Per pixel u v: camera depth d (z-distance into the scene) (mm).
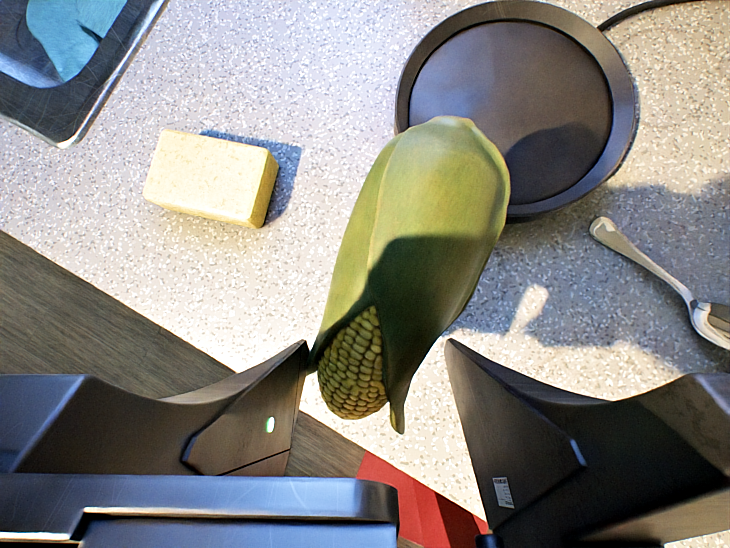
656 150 253
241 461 83
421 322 116
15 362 1233
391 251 106
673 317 238
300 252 264
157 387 1183
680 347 236
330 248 263
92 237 279
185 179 248
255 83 284
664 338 237
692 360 234
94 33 502
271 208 270
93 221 280
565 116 245
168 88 290
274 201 271
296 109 279
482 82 253
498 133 247
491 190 107
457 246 108
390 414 134
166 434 56
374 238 108
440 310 117
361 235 116
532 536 78
